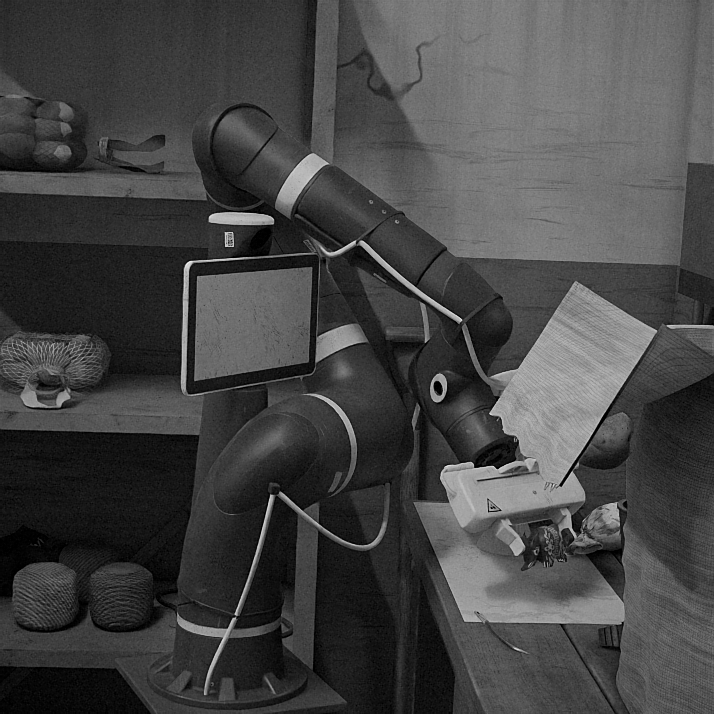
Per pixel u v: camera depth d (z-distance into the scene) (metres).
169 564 2.891
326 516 2.897
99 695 2.922
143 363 2.827
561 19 2.780
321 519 2.897
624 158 2.828
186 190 2.375
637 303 2.873
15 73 2.728
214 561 1.863
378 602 2.931
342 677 2.950
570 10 2.778
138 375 2.798
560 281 2.856
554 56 2.790
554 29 2.782
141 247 2.793
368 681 2.955
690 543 1.353
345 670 2.948
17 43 2.720
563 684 1.621
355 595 2.925
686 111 2.822
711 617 1.337
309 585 2.485
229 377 1.853
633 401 1.287
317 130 2.371
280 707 1.882
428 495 2.904
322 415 1.861
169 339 2.823
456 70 2.781
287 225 2.079
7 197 2.762
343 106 2.778
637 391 1.275
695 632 1.351
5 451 2.835
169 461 2.859
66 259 2.787
